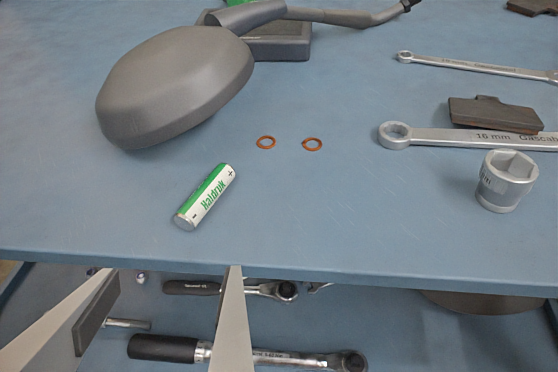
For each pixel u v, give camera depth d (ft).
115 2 1.691
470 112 0.934
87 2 1.698
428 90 1.104
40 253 0.719
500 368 1.554
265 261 0.688
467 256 0.687
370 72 1.188
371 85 1.131
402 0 1.417
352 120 1.003
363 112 1.029
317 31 1.423
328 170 0.862
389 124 0.944
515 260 0.679
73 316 0.373
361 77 1.166
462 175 0.842
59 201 0.807
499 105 0.987
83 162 0.899
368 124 0.988
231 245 0.716
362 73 1.184
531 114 0.940
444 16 1.503
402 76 1.166
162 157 0.907
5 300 1.814
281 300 1.762
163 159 0.901
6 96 1.123
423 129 0.932
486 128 0.965
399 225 0.743
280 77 1.176
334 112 1.031
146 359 1.554
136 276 1.864
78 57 1.302
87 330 0.388
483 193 0.760
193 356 1.539
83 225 0.758
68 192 0.826
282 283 1.810
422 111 1.026
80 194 0.821
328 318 1.725
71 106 1.078
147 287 1.858
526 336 1.647
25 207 0.796
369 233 0.730
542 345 1.618
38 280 1.897
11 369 0.293
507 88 1.103
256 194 0.812
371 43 1.339
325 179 0.841
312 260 0.688
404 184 0.825
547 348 1.609
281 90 1.120
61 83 1.174
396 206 0.779
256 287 1.802
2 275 3.753
